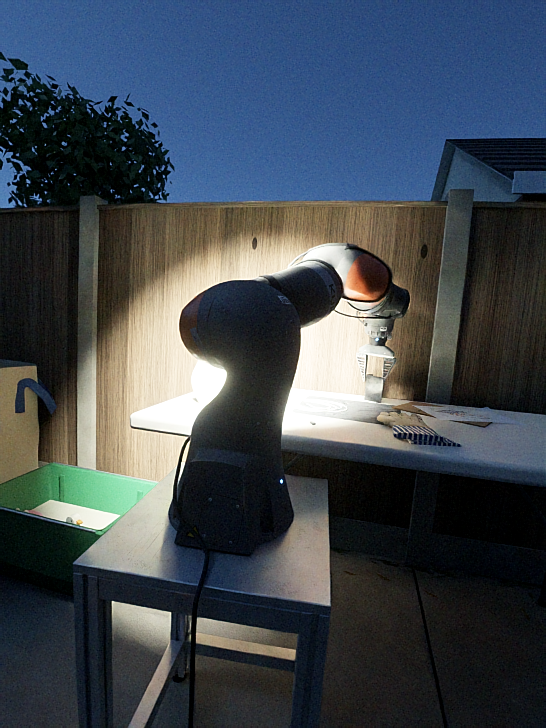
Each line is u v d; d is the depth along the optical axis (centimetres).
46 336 196.0
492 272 143.7
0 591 126.1
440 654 113.5
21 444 177.9
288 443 88.2
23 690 92.5
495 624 126.9
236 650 95.5
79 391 190.8
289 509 68.9
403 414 107.3
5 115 461.9
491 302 144.8
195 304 64.3
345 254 90.8
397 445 85.7
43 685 94.5
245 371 59.2
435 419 115.7
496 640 119.8
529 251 139.8
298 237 159.8
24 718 85.6
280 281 74.3
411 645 116.5
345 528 167.1
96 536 116.1
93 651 54.5
